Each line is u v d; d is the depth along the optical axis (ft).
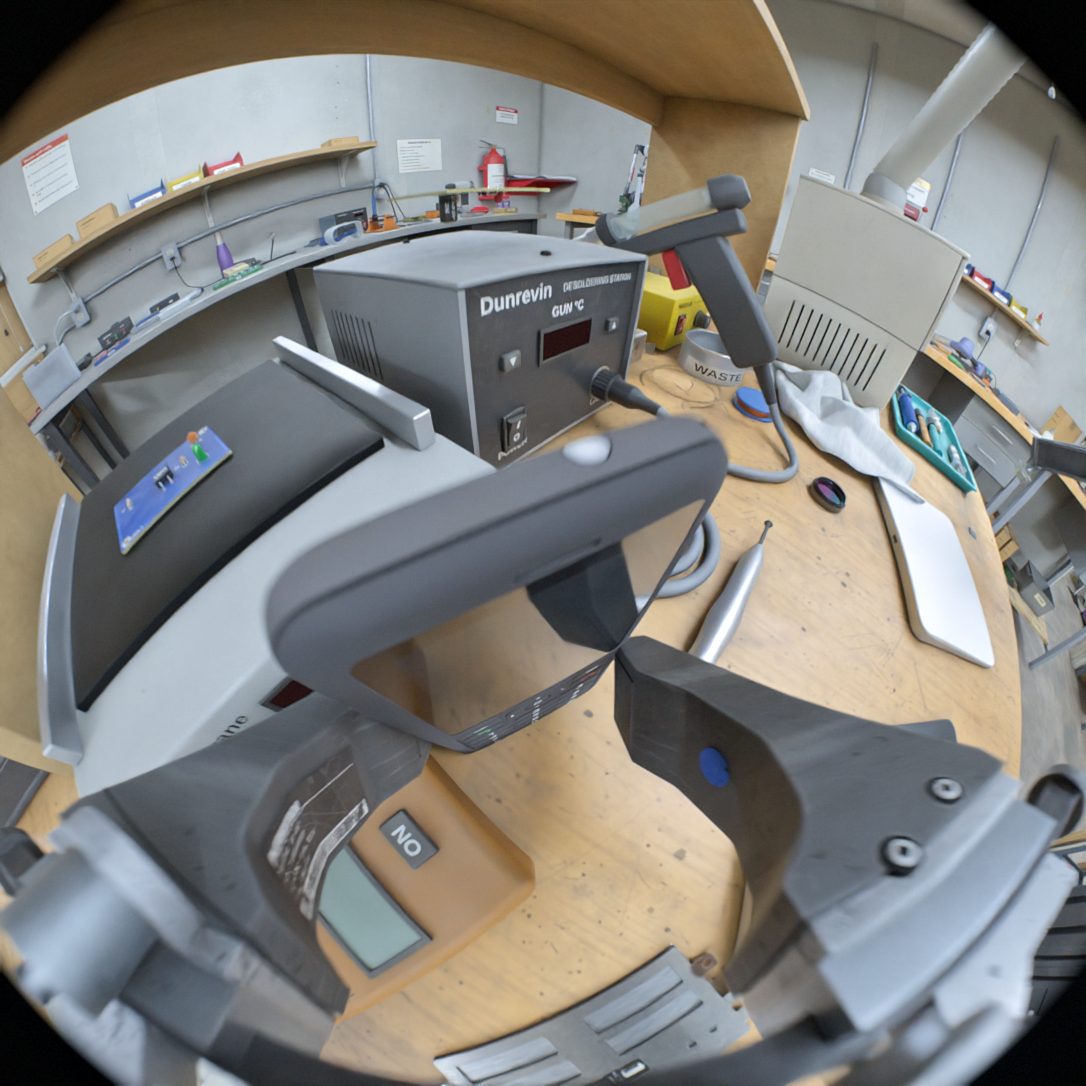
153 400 3.345
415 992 0.198
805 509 0.678
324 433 0.437
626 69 0.668
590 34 0.425
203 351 3.679
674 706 0.212
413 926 0.196
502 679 0.182
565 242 0.596
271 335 4.513
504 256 0.463
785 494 0.701
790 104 0.561
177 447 0.439
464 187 4.723
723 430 0.829
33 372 0.971
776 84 0.455
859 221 0.605
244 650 0.271
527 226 4.805
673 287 0.715
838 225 0.668
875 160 2.057
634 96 0.831
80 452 2.530
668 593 0.527
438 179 4.676
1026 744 1.899
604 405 0.818
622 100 0.825
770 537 0.624
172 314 2.062
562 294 0.493
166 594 0.274
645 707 0.233
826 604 0.536
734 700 0.182
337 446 0.419
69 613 0.245
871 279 0.712
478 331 0.430
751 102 0.684
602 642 0.238
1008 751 0.288
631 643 0.288
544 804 0.366
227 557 0.320
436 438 0.457
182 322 3.121
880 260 0.644
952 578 0.543
